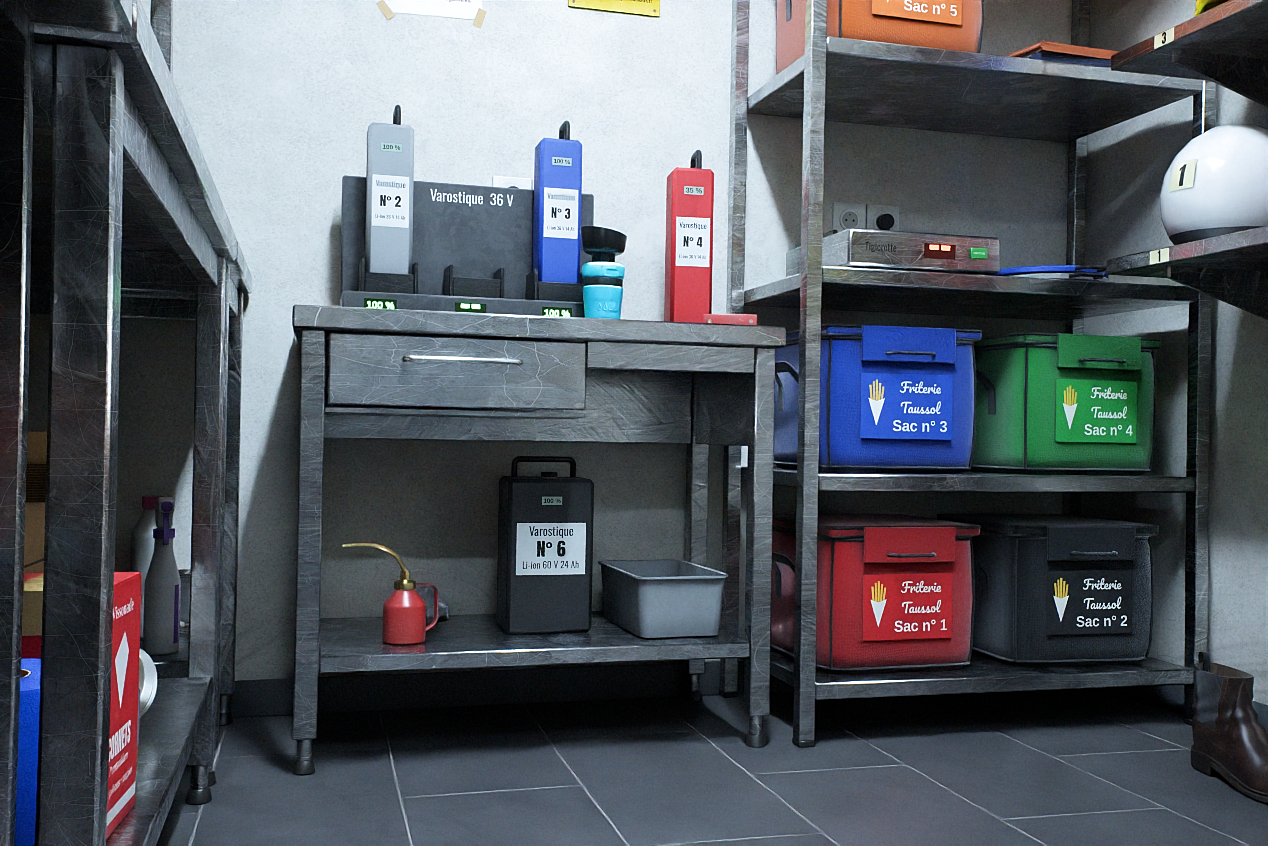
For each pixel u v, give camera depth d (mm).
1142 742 2321
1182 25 2122
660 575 2505
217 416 1841
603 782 1979
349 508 2443
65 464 823
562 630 2265
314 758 2096
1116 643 2468
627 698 2597
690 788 1954
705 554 2587
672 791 1936
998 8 2858
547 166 2371
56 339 822
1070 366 2427
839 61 2296
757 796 1919
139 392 2336
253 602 2392
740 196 2639
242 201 2389
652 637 2216
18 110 773
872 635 2313
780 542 2509
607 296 2217
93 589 828
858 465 2323
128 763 1181
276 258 2407
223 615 2315
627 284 2606
